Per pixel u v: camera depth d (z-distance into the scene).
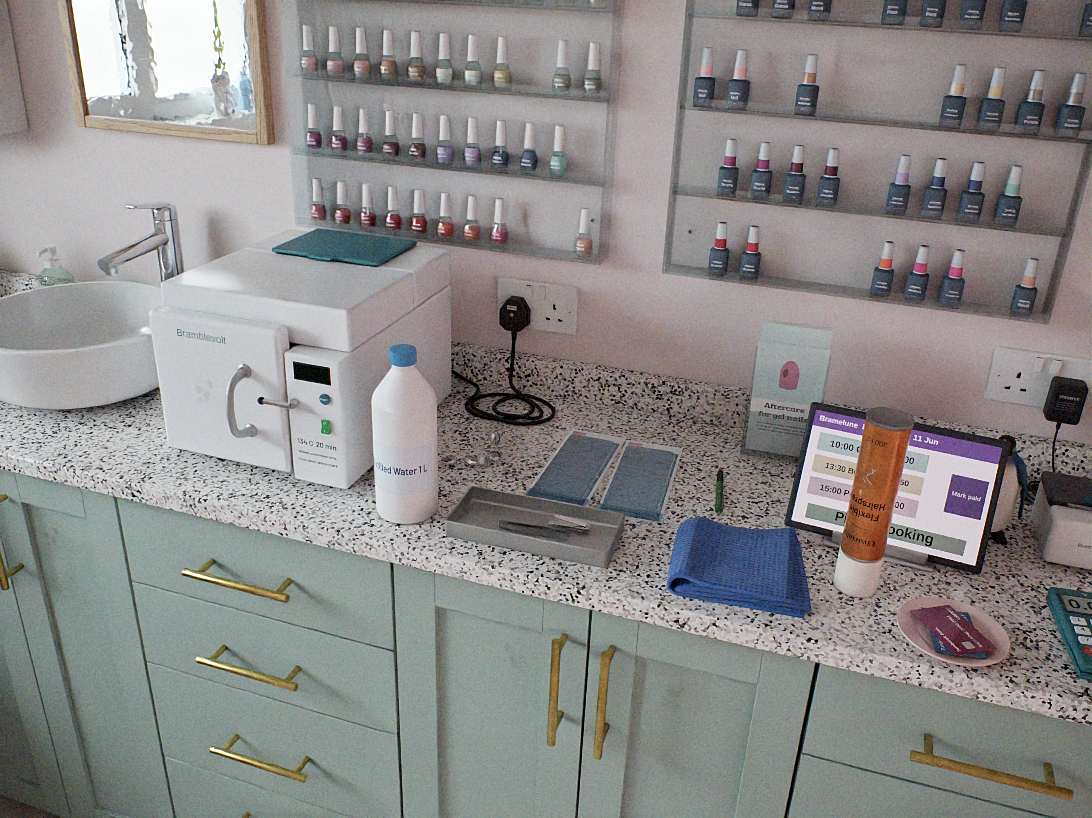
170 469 1.374
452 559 1.197
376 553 1.234
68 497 1.411
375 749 1.408
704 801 1.249
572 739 1.271
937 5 1.232
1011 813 1.094
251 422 1.316
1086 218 1.308
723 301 1.524
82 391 1.467
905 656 1.052
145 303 1.734
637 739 1.245
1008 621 1.116
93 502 1.397
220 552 1.350
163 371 1.332
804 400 1.401
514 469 1.412
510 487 1.363
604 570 1.183
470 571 1.194
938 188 1.326
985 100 1.260
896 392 1.491
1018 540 1.280
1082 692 1.007
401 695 1.345
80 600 1.511
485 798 1.384
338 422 1.271
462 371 1.698
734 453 1.484
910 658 1.050
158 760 1.601
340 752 1.437
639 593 1.142
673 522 1.292
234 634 1.410
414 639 1.293
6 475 1.438
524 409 1.603
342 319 1.240
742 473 1.426
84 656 1.567
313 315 1.253
